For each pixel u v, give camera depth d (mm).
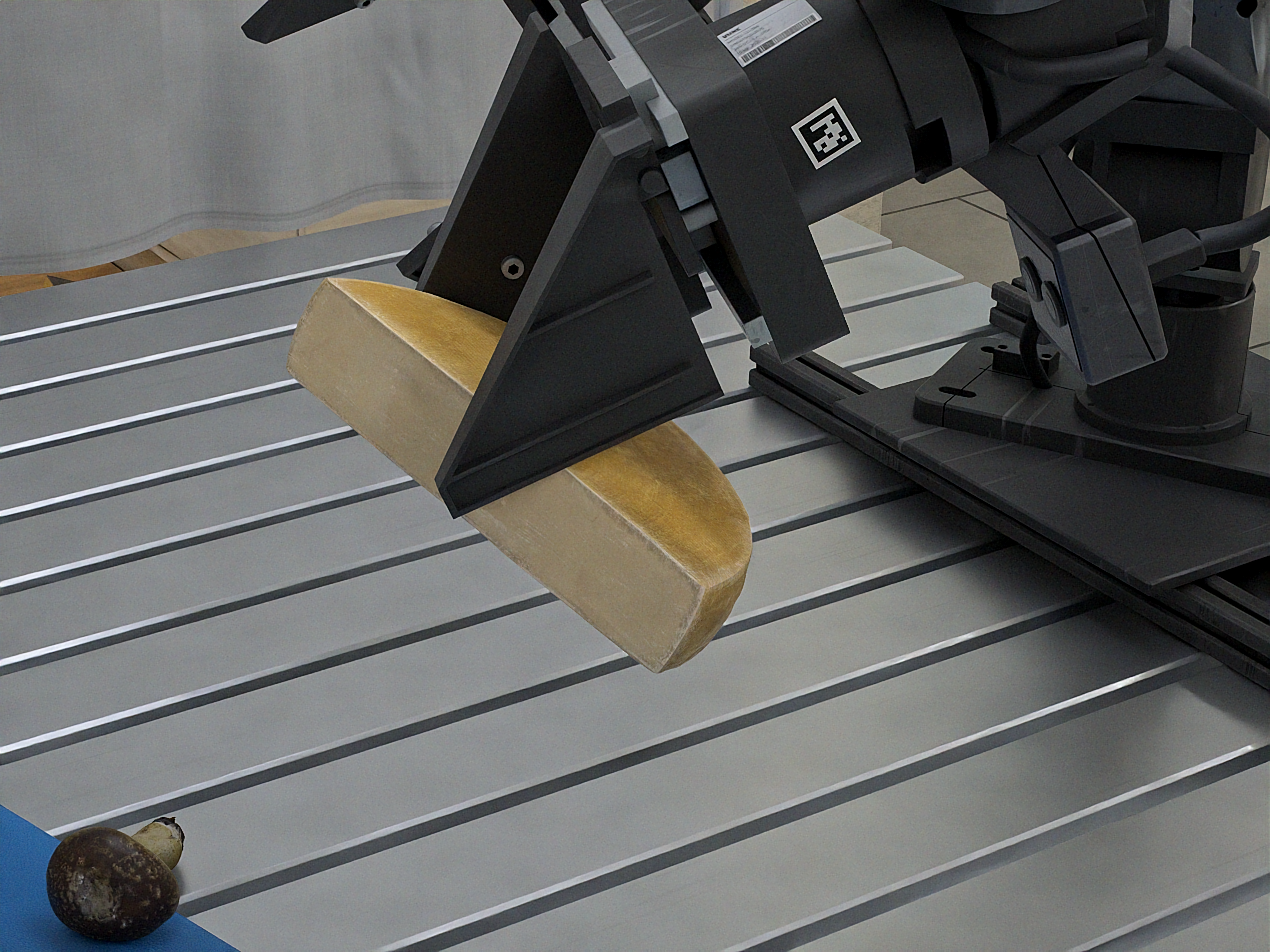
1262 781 898
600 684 948
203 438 1125
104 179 1287
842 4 653
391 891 831
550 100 706
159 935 801
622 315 643
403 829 865
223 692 944
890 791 888
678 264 676
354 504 1072
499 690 943
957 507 1080
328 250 1324
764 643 976
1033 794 888
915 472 1095
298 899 827
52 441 1125
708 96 619
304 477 1093
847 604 1004
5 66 1243
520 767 897
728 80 620
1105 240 685
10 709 925
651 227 634
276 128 1323
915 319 1257
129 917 789
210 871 839
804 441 1136
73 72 1257
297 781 887
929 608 1003
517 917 830
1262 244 3600
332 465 1104
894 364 1209
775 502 1081
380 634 977
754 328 644
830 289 644
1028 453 1064
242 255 1315
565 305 639
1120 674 961
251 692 938
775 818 879
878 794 886
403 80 1364
